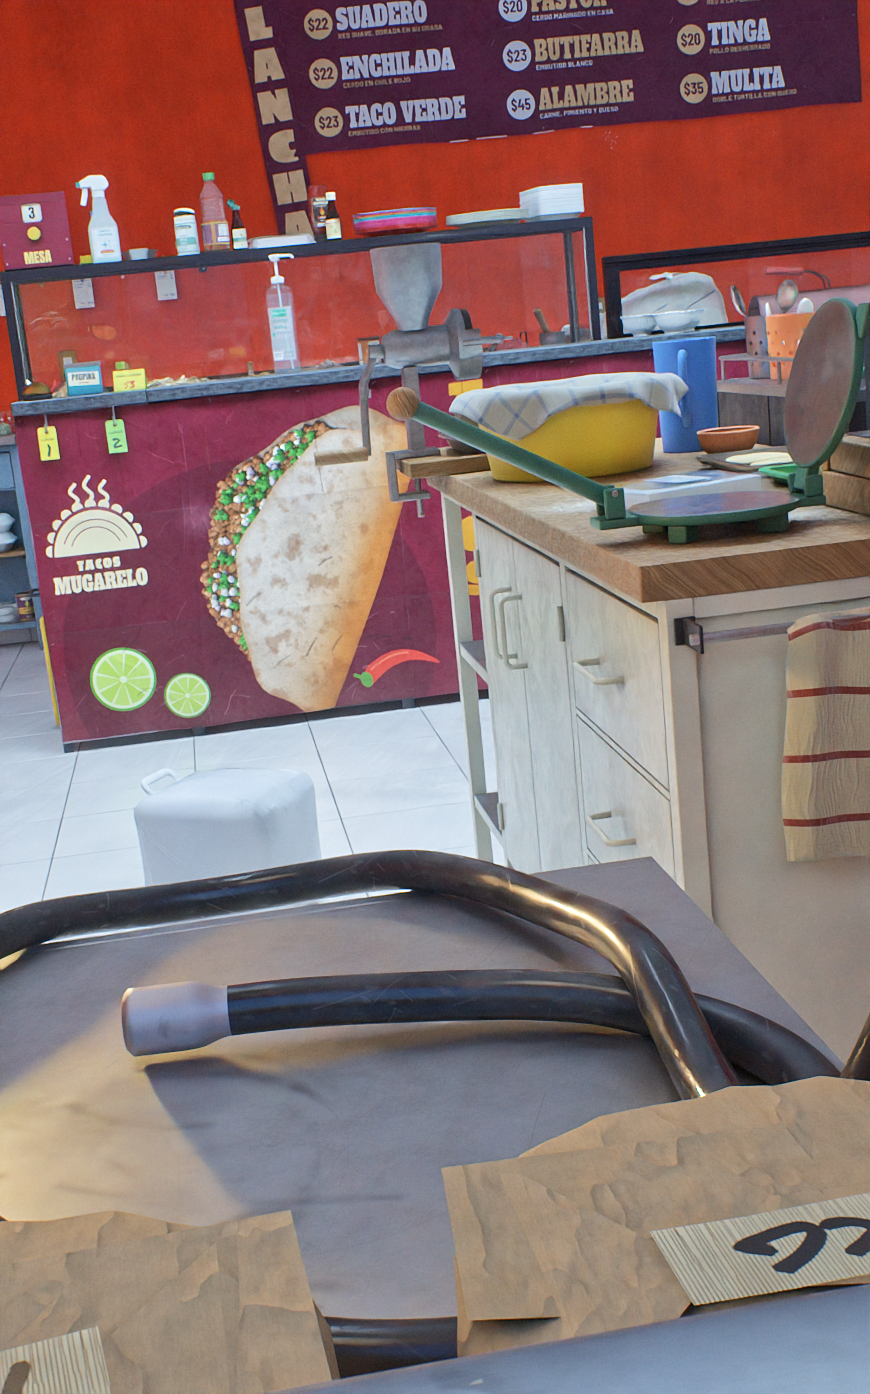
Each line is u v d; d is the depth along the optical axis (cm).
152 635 487.0
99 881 369.5
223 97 652.7
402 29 651.8
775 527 191.6
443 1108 51.6
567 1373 17.3
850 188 678.5
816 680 174.8
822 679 174.9
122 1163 50.2
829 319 194.7
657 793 192.3
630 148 668.6
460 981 56.7
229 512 482.9
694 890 186.3
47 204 481.7
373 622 495.6
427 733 472.1
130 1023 56.1
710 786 185.6
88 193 656.6
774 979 191.7
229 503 482.3
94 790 447.0
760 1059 50.2
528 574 252.2
